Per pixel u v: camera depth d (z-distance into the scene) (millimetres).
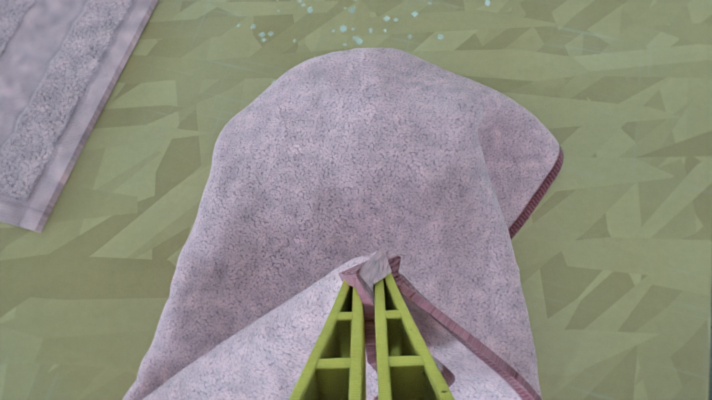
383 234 185
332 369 83
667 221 200
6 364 193
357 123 179
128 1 252
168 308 186
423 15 244
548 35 236
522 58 232
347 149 178
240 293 187
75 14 251
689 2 239
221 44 244
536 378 173
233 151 190
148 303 199
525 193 204
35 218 210
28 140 225
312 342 135
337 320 96
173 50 245
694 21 235
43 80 237
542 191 203
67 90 234
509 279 184
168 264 205
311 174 181
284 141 186
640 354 182
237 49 243
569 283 193
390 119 177
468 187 179
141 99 235
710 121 215
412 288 116
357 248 186
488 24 240
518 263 197
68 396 187
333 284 123
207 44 245
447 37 239
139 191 218
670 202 202
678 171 207
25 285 205
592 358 182
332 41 241
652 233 198
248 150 188
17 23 251
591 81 225
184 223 211
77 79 236
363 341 95
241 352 145
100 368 191
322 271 187
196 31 248
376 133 177
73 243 210
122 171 222
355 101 183
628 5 240
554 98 223
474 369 138
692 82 222
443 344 135
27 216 211
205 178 218
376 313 97
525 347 175
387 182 177
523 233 201
